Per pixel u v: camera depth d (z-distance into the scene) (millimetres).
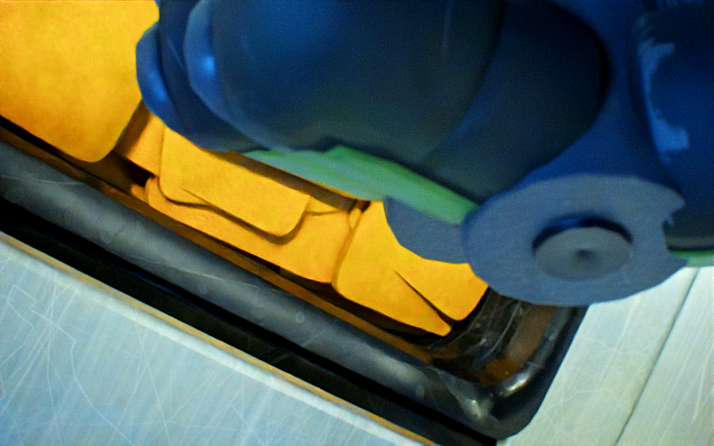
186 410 242
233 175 387
